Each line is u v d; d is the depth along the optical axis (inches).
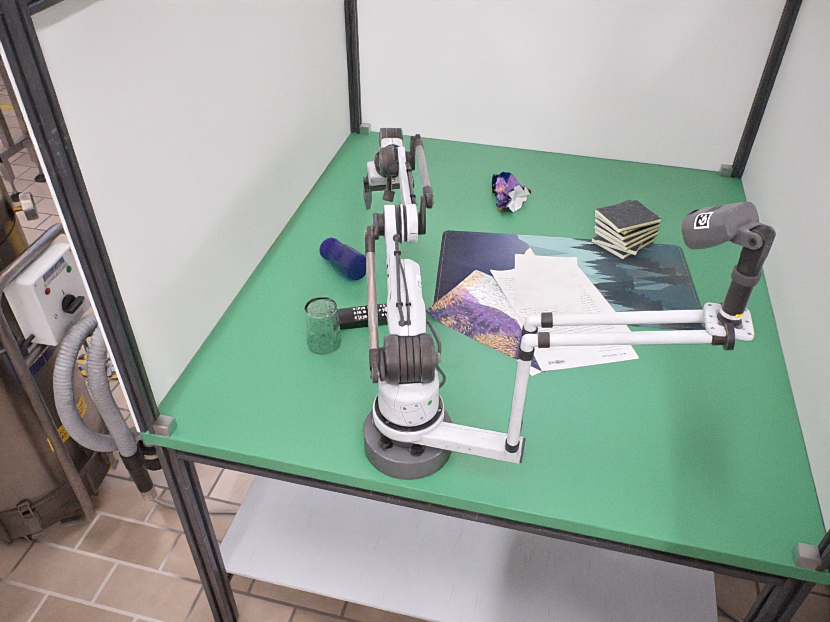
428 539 67.75
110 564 75.46
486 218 72.99
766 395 53.90
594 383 54.72
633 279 65.03
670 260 67.42
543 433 50.79
